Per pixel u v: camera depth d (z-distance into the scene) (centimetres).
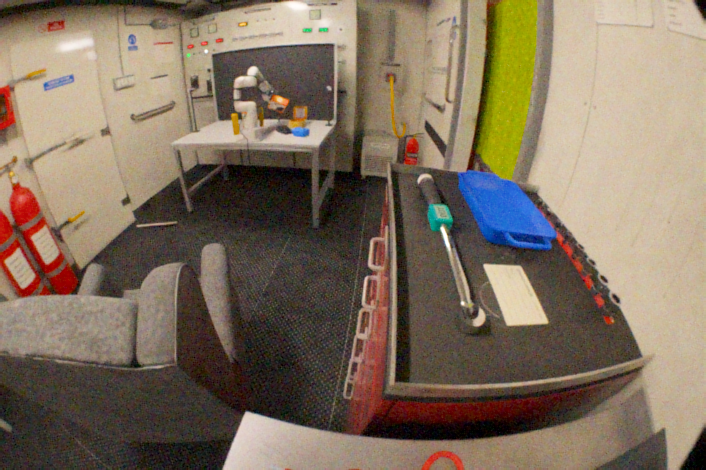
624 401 15.9
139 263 189.3
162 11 208.9
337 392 112.3
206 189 296.2
